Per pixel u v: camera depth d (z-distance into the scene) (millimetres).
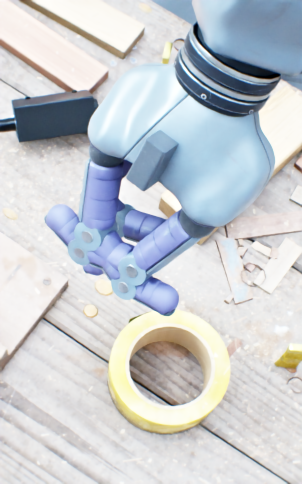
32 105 902
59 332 868
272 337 888
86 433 831
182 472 826
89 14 999
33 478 809
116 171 561
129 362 862
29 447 820
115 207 579
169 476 823
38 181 928
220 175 525
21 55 975
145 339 848
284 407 861
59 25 1008
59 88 974
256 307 899
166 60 936
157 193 937
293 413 860
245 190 530
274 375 873
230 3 454
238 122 518
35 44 975
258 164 526
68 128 918
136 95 536
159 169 514
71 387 846
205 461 832
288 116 957
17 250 876
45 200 920
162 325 830
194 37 500
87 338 867
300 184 960
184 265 908
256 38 472
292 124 953
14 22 984
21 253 875
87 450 825
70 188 928
